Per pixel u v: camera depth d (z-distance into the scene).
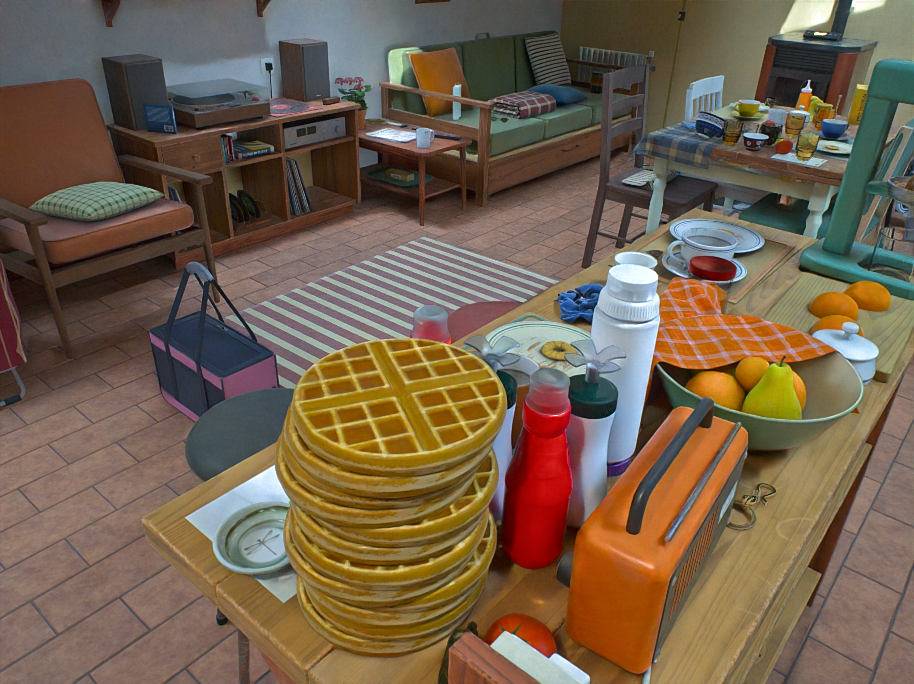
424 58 4.514
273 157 3.666
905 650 1.722
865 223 2.746
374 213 4.279
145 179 3.325
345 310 3.163
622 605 0.576
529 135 4.560
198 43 3.633
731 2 5.068
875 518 2.119
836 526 1.697
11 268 2.784
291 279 3.439
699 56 5.343
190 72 3.653
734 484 0.704
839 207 1.359
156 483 2.156
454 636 0.568
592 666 0.621
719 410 0.804
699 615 0.672
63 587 1.809
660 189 3.160
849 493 1.646
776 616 1.162
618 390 0.776
